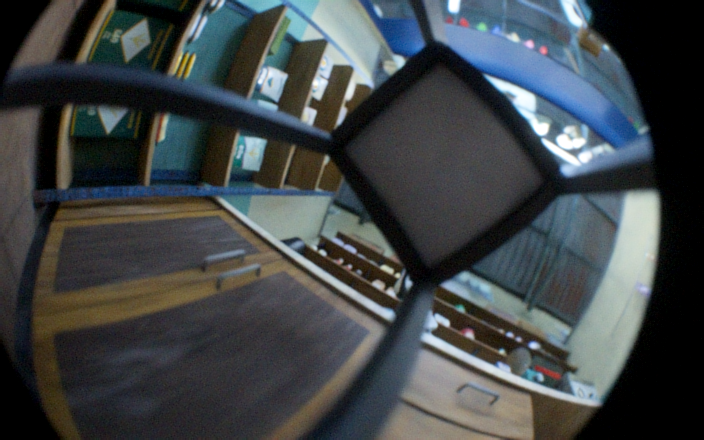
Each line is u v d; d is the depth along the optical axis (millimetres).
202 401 179
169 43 461
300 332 381
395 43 1658
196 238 569
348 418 93
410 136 394
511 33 2572
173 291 353
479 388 242
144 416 109
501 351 796
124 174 683
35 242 195
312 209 2074
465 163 335
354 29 1362
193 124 875
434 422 203
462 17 3302
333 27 1200
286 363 299
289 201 1747
